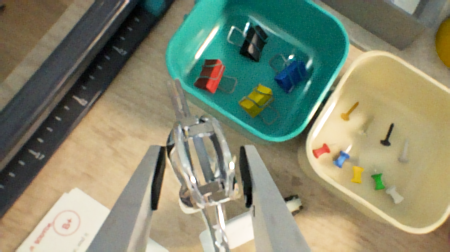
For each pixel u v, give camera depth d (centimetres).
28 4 108.5
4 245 29.3
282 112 33.6
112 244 9.7
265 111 33.4
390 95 34.5
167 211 31.2
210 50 33.6
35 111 28.1
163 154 15.5
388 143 33.5
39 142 30.2
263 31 33.6
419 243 33.5
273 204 12.0
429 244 33.6
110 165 31.2
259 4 33.5
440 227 34.0
